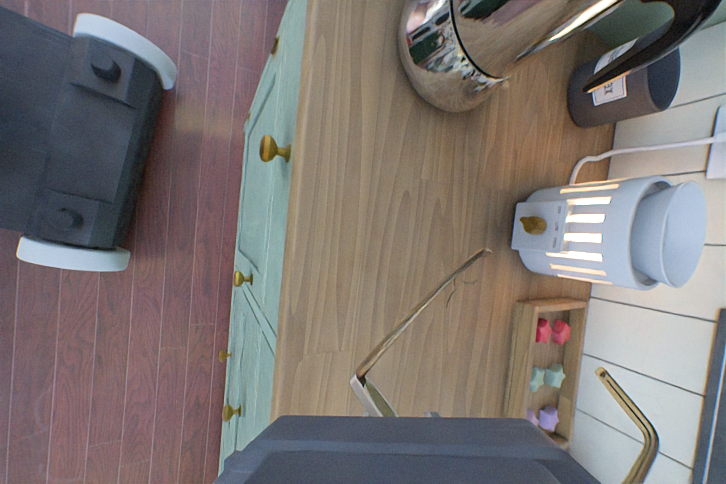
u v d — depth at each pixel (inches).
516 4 6.96
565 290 16.32
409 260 11.12
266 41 38.99
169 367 37.33
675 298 14.42
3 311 30.19
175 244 36.41
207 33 35.89
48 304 31.62
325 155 9.25
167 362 37.18
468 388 13.36
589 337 17.42
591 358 17.26
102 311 33.72
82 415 33.84
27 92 24.95
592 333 17.30
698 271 13.84
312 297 9.49
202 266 38.03
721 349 12.92
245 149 33.81
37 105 25.26
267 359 14.77
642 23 14.34
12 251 30.06
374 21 9.58
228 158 38.24
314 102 8.93
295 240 9.08
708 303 13.52
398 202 10.66
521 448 3.15
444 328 12.30
